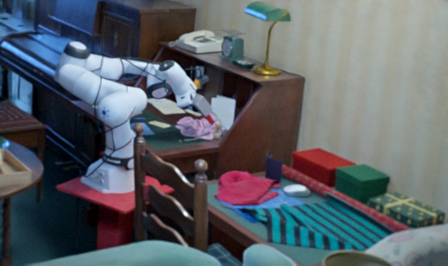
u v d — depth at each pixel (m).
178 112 3.785
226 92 3.703
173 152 3.216
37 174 2.988
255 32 3.809
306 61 3.505
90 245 4.002
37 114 5.431
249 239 2.635
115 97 2.868
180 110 3.821
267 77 3.424
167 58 4.069
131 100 2.914
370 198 2.994
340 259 1.901
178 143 3.331
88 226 4.221
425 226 2.747
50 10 5.044
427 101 2.938
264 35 3.750
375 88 3.159
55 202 4.506
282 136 3.500
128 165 2.963
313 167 3.165
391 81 3.083
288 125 3.503
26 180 2.884
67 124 4.994
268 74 3.459
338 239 2.652
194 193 2.355
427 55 2.922
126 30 4.183
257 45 3.803
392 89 3.082
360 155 3.259
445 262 2.239
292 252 2.543
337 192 2.960
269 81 3.369
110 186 2.961
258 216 2.742
